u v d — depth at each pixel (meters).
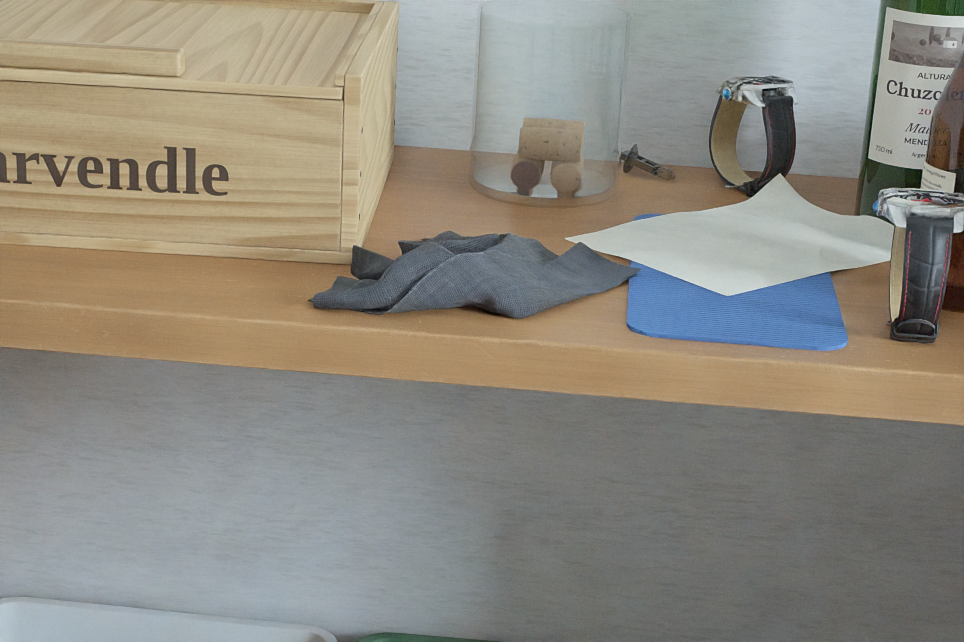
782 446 1.491
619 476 1.513
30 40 1.123
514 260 1.111
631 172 1.406
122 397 1.531
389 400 1.510
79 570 1.588
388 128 1.339
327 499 1.544
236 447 1.537
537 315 1.081
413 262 1.063
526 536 1.538
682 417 1.491
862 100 1.408
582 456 1.510
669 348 1.038
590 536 1.533
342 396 1.513
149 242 1.154
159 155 1.135
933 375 1.022
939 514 1.497
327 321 1.052
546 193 1.337
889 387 1.026
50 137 1.134
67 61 1.118
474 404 1.504
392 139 1.384
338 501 1.544
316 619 1.582
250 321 1.049
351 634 1.584
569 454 1.511
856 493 1.498
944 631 1.531
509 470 1.520
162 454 1.545
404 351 1.046
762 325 1.077
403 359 1.048
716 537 1.522
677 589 1.541
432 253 1.070
